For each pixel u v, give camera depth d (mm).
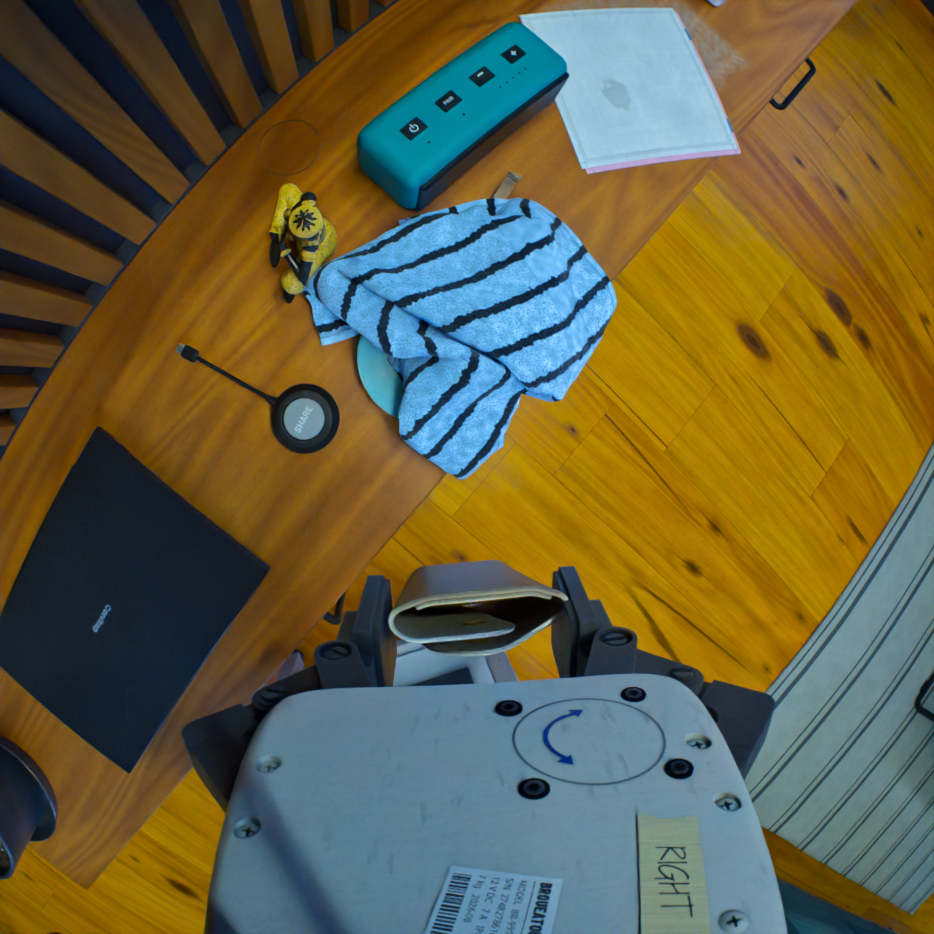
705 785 94
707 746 106
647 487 1185
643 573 1204
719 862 75
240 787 101
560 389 543
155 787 584
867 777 1382
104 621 541
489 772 101
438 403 509
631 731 111
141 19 267
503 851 82
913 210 1199
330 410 544
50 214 376
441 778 100
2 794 480
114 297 525
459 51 534
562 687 131
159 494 536
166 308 533
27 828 494
